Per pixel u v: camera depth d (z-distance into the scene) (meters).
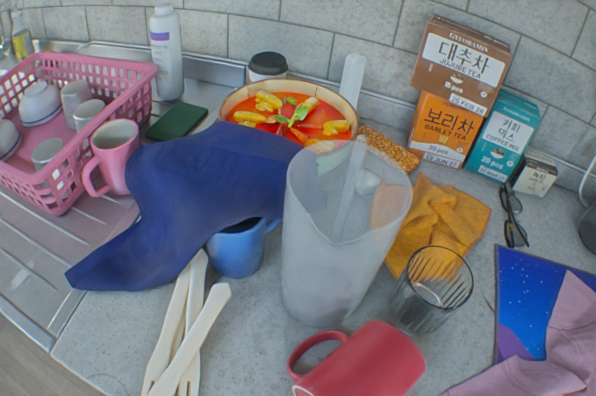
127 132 0.475
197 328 0.330
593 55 0.426
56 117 0.590
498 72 0.438
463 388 0.334
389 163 0.577
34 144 0.531
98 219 0.444
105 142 0.466
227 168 0.405
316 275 0.428
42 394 0.879
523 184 0.564
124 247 0.417
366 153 0.595
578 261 0.476
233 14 0.600
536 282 0.439
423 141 0.575
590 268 0.467
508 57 0.416
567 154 0.566
